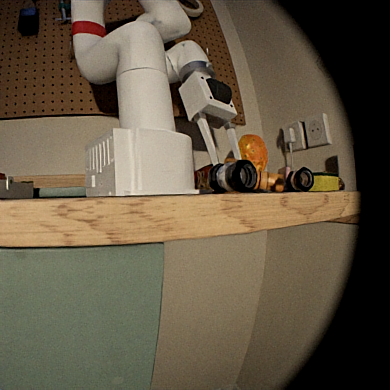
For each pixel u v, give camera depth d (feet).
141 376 0.639
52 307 0.632
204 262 2.205
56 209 0.533
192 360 2.213
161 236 0.537
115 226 0.535
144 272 0.636
